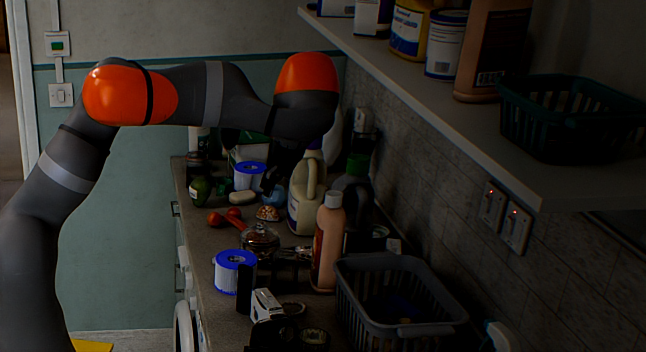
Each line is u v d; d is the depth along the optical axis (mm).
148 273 3011
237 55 2562
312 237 2122
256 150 2493
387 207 2216
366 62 1677
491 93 1352
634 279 1155
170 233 2917
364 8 1828
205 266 2006
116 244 2945
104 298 3075
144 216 2881
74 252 2966
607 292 1221
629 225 1123
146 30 2524
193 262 2030
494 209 1558
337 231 1756
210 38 2534
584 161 1089
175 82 1470
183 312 2239
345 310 1686
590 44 1256
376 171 2300
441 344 1507
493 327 1255
